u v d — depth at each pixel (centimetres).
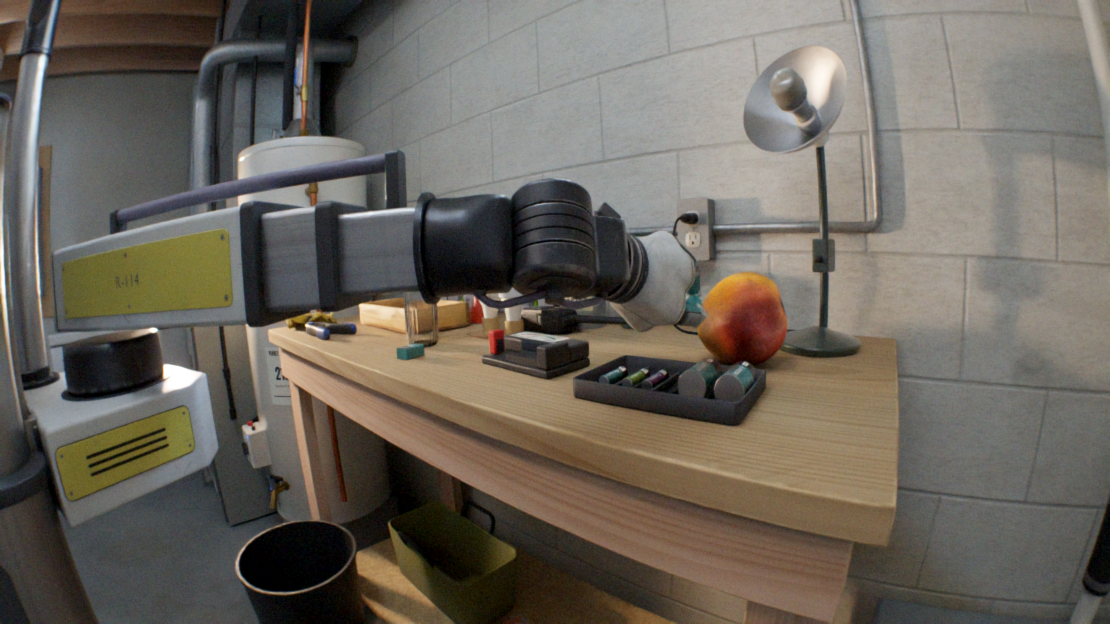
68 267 34.8
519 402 53.1
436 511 139.7
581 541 128.6
